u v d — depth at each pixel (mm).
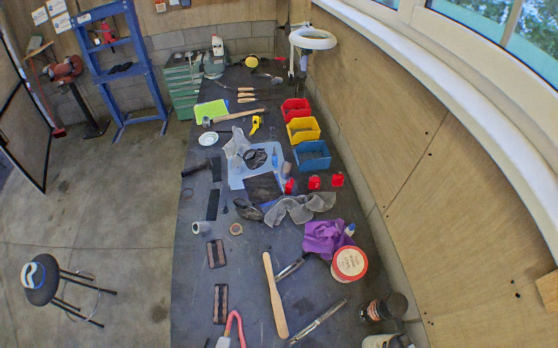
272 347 521
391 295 447
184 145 2344
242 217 810
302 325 565
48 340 877
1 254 1211
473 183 337
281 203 787
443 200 421
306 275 670
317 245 723
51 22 1587
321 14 991
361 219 804
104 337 1046
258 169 962
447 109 386
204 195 870
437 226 441
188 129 2524
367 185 795
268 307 601
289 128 1124
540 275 179
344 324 562
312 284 650
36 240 1434
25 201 1710
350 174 940
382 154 669
